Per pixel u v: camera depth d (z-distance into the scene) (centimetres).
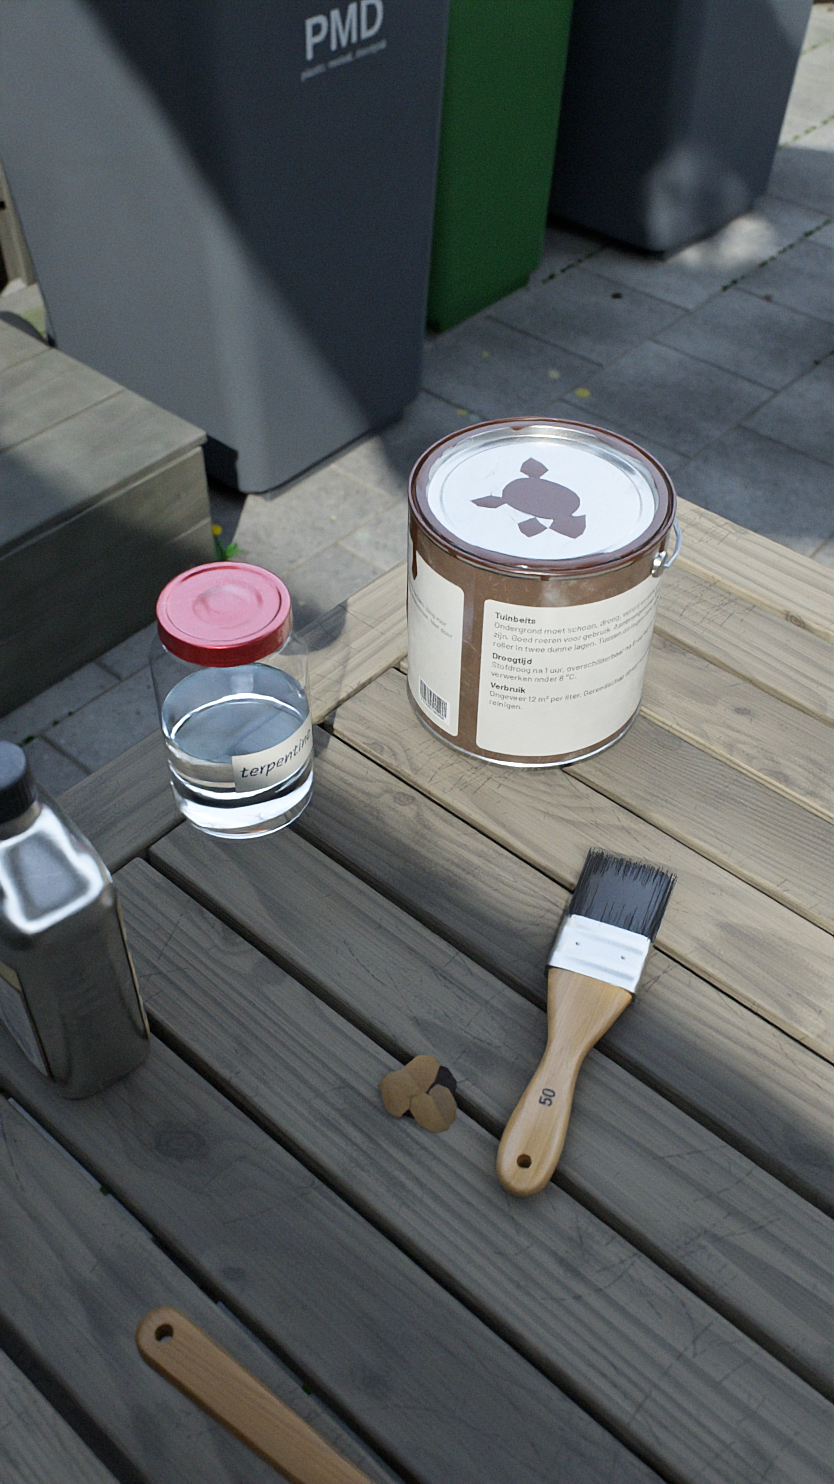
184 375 212.8
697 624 93.2
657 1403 57.4
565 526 76.0
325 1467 52.1
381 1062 68.8
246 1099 67.5
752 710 87.3
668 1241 62.4
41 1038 62.7
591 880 75.5
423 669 82.5
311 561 216.9
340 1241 62.2
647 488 78.9
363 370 226.3
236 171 182.6
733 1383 58.0
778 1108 67.2
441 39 200.9
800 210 310.6
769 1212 63.4
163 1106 66.9
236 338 200.7
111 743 187.7
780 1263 61.7
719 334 270.0
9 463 188.2
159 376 217.8
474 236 257.4
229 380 206.3
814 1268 61.6
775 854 78.8
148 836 79.1
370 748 84.6
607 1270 61.4
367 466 235.9
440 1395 57.5
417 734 85.4
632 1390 57.7
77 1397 57.3
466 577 74.3
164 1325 55.6
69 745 187.3
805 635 92.6
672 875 77.6
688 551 98.9
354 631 92.2
